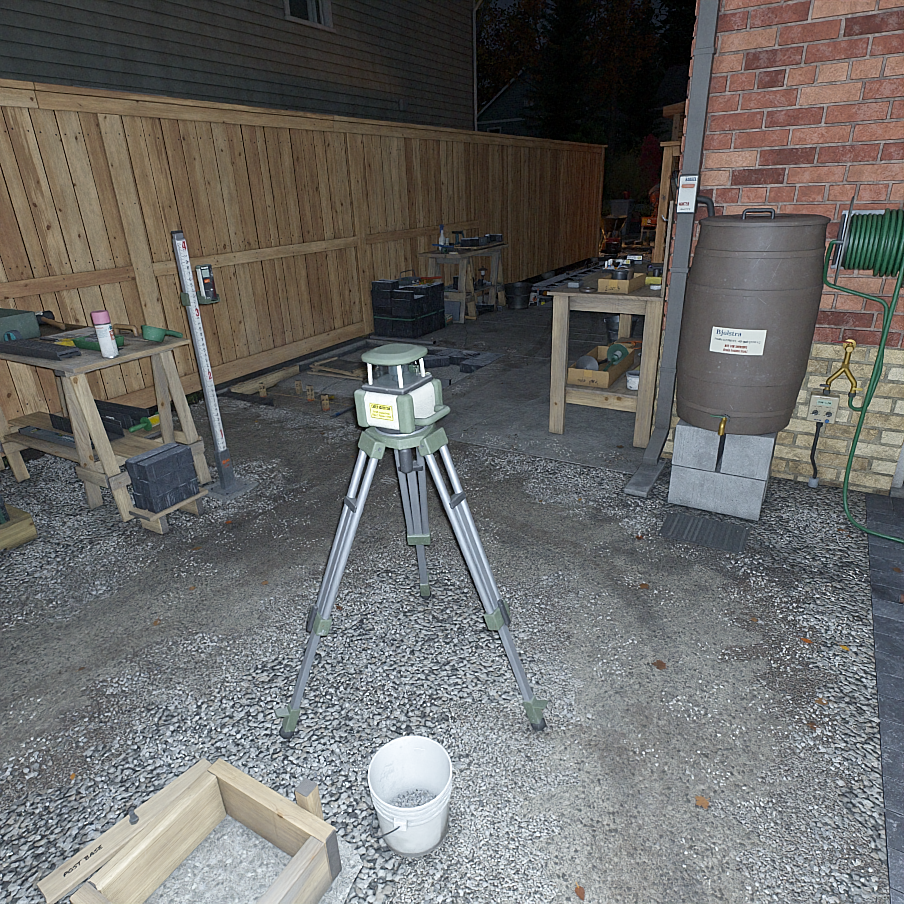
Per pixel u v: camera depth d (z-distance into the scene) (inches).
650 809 59.14
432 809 53.49
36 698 75.19
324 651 81.30
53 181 142.35
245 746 67.79
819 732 66.47
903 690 71.58
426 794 60.97
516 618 85.94
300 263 213.77
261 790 56.16
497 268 293.43
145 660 80.78
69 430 129.89
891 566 94.09
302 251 212.67
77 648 83.29
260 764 65.54
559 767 63.76
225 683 76.33
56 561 104.08
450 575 96.18
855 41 94.25
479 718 70.06
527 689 66.87
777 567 95.08
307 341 222.56
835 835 56.30
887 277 103.05
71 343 117.49
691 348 103.12
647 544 102.07
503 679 75.21
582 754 65.08
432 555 101.40
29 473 138.29
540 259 391.93
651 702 71.22
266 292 202.88
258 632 85.15
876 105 95.70
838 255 104.93
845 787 60.70
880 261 92.42
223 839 57.74
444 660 78.99
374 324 252.90
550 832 57.46
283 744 67.82
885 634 80.42
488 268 333.61
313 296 222.04
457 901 52.18
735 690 72.44
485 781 62.62
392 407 58.05
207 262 180.82
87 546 108.22
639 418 136.68
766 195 107.47
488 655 79.52
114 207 155.44
